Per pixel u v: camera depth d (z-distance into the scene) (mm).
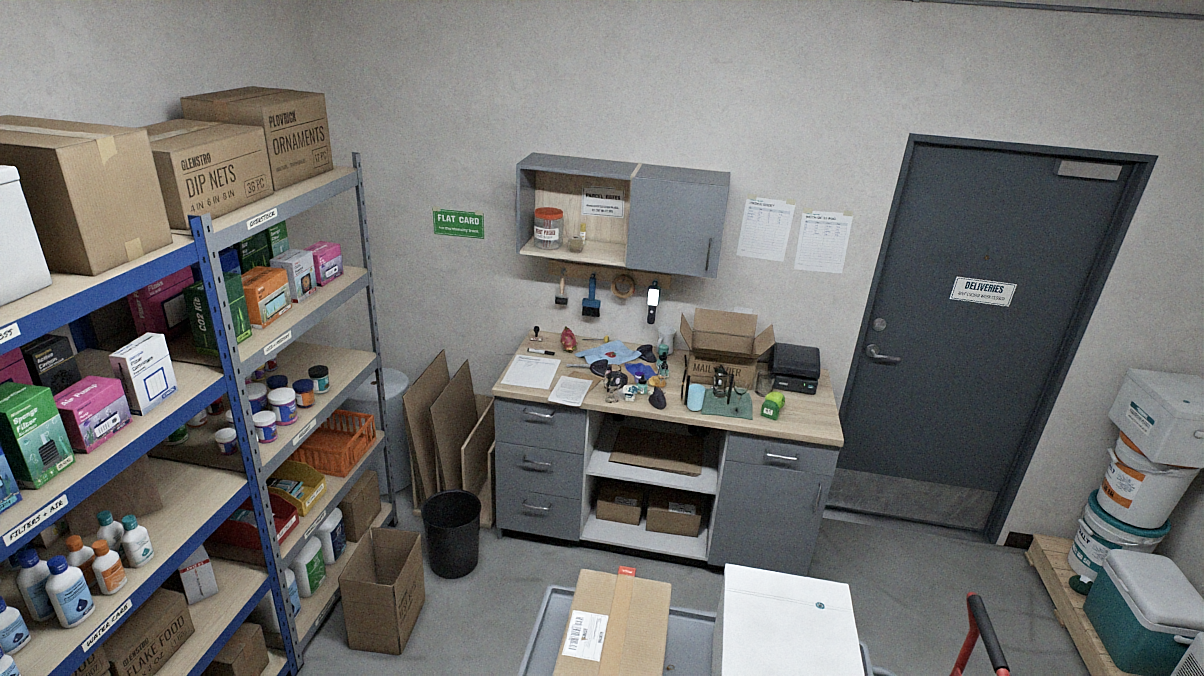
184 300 2265
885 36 2703
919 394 3422
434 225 3396
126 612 1817
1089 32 2581
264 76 2820
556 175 3165
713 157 3021
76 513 1954
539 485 3234
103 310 2211
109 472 1703
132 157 1691
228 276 2180
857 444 3607
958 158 2917
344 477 2943
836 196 3003
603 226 3234
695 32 2815
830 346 3315
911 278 3175
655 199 2862
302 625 2788
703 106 2935
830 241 3091
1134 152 2729
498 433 3141
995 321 3195
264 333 2321
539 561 3339
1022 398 3337
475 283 3501
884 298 3239
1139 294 2962
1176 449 2786
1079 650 3028
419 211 3380
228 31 2588
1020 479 3452
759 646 1665
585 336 3525
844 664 1634
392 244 3486
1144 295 2960
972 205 2989
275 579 2486
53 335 1877
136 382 1821
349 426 3279
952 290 3166
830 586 1851
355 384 2886
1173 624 2648
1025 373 3279
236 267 2490
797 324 3295
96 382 1756
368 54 3086
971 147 2889
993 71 2691
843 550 3533
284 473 2861
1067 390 3206
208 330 2126
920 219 3053
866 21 2692
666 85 2924
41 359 1808
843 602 1804
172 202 1916
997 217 2993
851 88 2805
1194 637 2659
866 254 3091
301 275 2539
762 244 3151
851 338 3279
